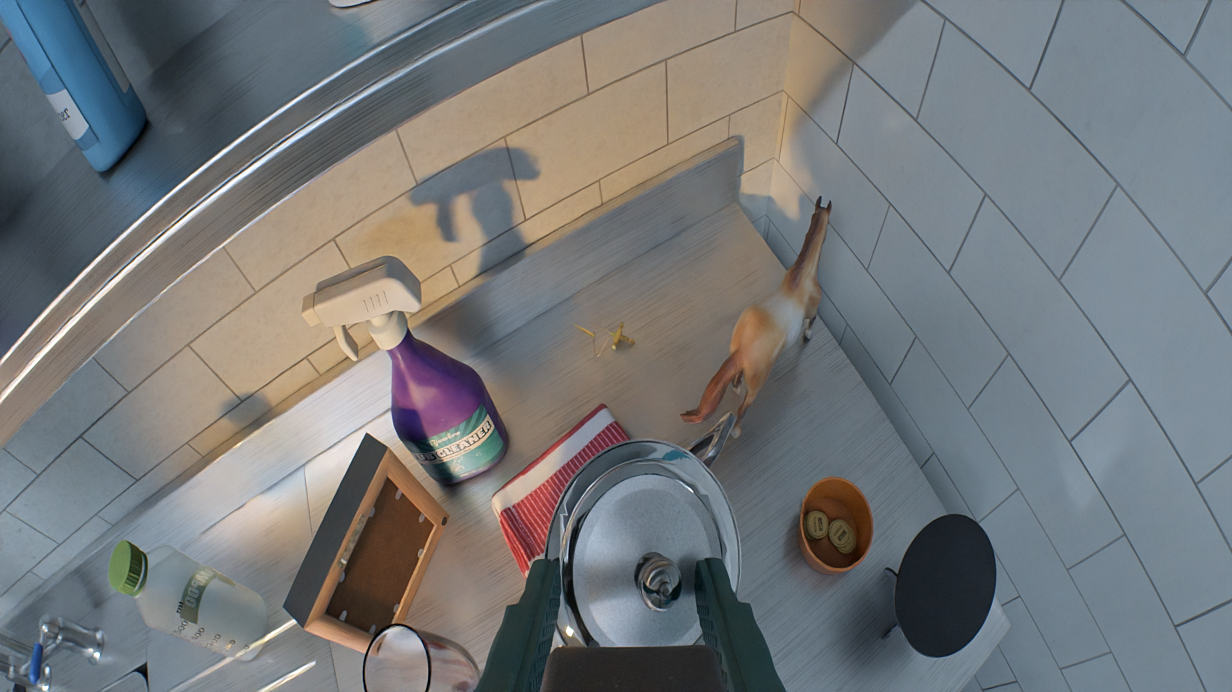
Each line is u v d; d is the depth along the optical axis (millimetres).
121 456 436
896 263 572
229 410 502
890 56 463
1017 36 320
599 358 632
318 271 473
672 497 206
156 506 488
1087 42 262
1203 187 207
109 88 190
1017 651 528
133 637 490
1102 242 306
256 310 454
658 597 170
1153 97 226
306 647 491
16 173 228
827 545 498
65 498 407
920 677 425
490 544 537
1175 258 243
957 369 526
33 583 426
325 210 438
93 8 218
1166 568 294
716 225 713
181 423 469
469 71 208
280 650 489
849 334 718
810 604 476
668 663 80
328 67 204
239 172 176
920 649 363
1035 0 291
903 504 508
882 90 492
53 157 247
